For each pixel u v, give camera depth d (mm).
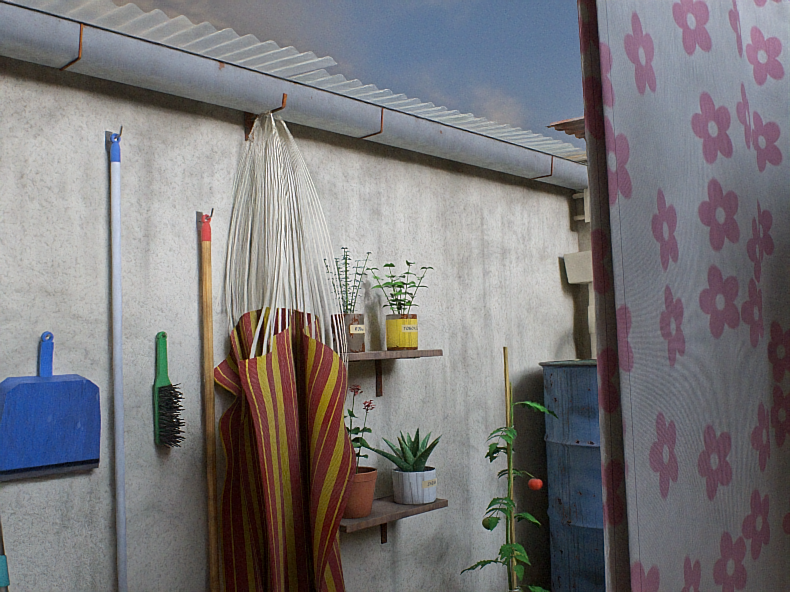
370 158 2658
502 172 3204
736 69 707
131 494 1962
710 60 681
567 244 3528
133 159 2027
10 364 1772
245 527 2190
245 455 2158
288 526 2021
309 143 2466
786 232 801
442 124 2672
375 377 2606
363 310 2587
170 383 2030
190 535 2073
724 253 676
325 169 2507
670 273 608
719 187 676
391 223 2711
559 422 2922
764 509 704
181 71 1954
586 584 2805
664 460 567
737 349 680
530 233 3321
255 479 2176
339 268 2330
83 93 1940
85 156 1934
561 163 3213
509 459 2633
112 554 1914
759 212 779
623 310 533
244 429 2166
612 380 547
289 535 2025
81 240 1913
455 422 2886
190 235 2135
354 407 2529
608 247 555
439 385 2835
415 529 2695
